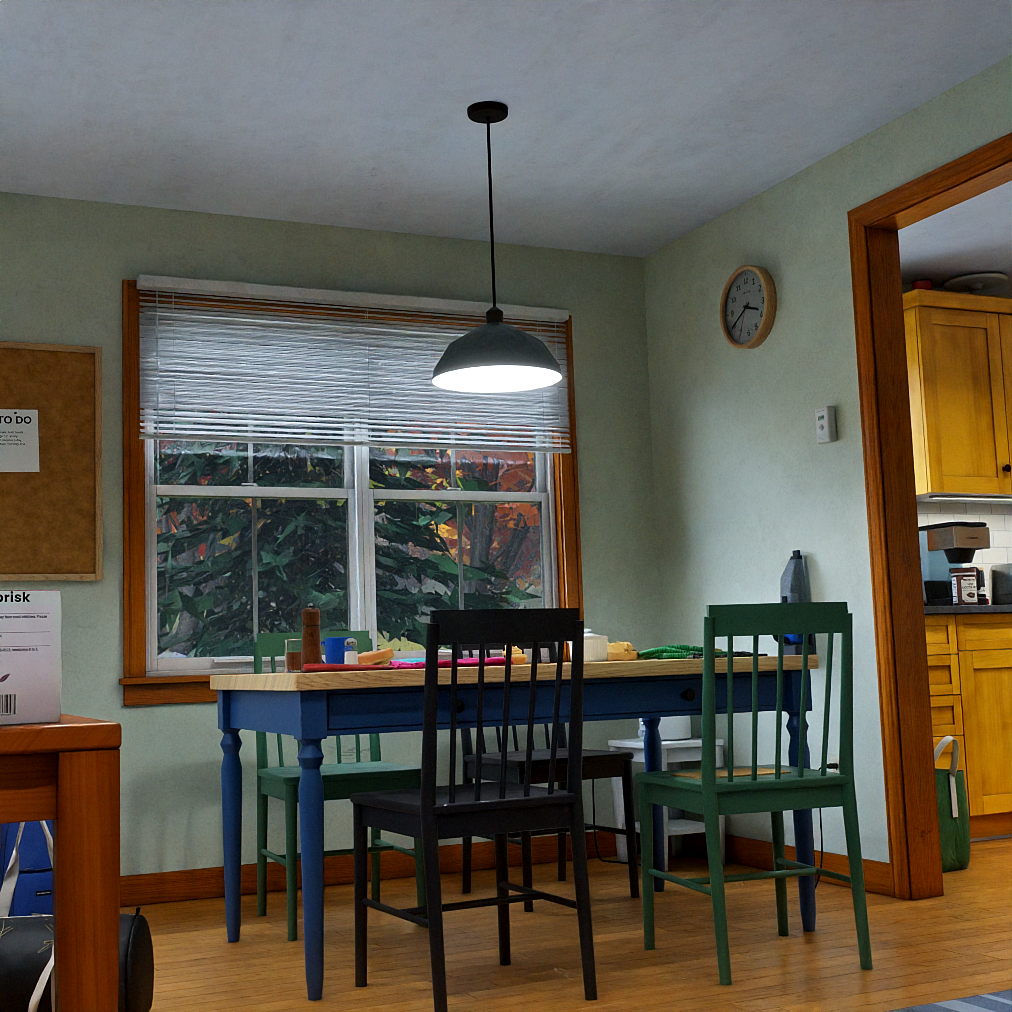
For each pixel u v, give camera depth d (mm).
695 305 5358
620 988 3206
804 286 4729
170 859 4660
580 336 5561
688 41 3725
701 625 5284
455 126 4258
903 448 4388
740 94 4091
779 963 3405
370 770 4091
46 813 1233
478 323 5314
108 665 4650
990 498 6011
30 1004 2860
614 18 3575
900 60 3893
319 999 3199
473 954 3636
